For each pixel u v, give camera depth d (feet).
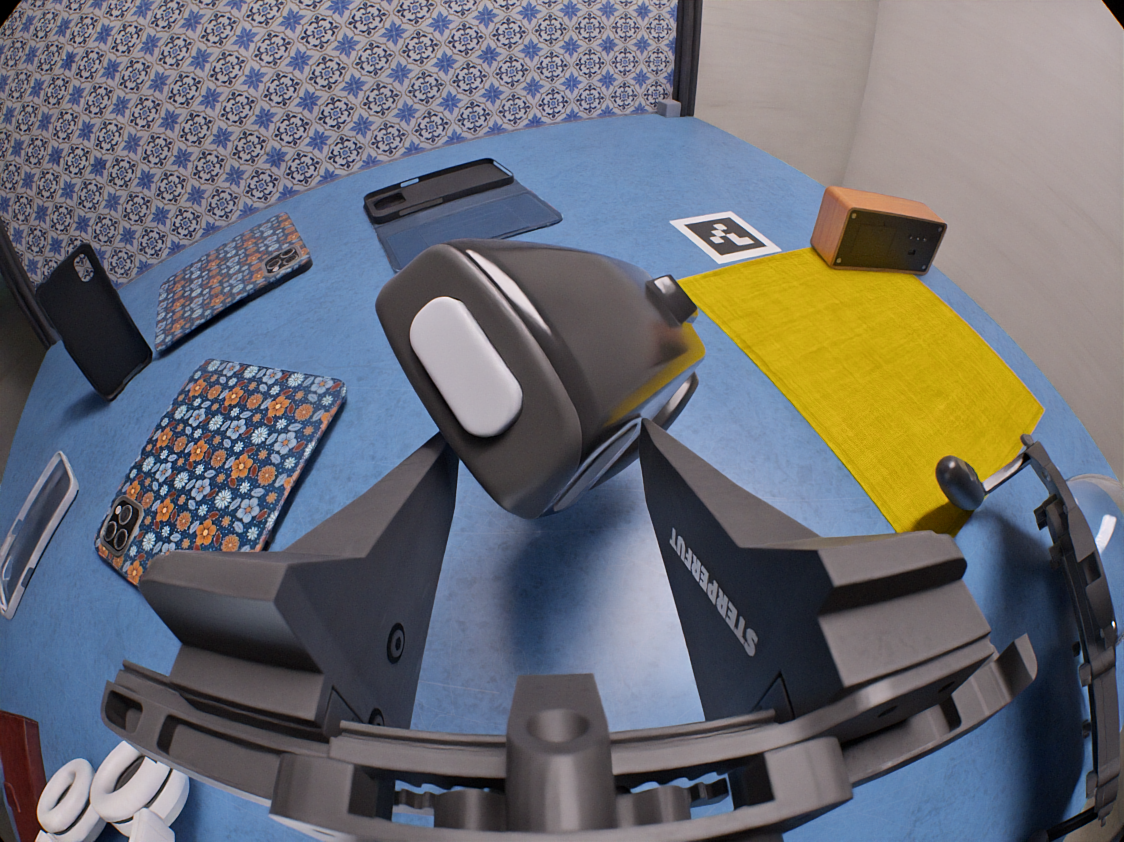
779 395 0.990
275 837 0.466
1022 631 0.598
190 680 0.166
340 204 1.651
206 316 1.196
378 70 1.525
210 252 1.470
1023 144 1.910
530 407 0.305
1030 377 1.035
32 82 0.480
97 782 0.327
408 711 0.287
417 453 0.352
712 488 0.300
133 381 1.109
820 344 1.086
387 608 0.264
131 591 0.709
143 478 0.839
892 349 1.081
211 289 1.291
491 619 0.727
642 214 1.467
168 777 0.407
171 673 0.166
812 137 3.401
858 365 1.043
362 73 1.502
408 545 0.297
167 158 1.282
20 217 0.874
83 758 0.434
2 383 1.451
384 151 1.838
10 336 1.363
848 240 1.210
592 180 1.639
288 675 0.181
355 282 1.289
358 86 1.541
